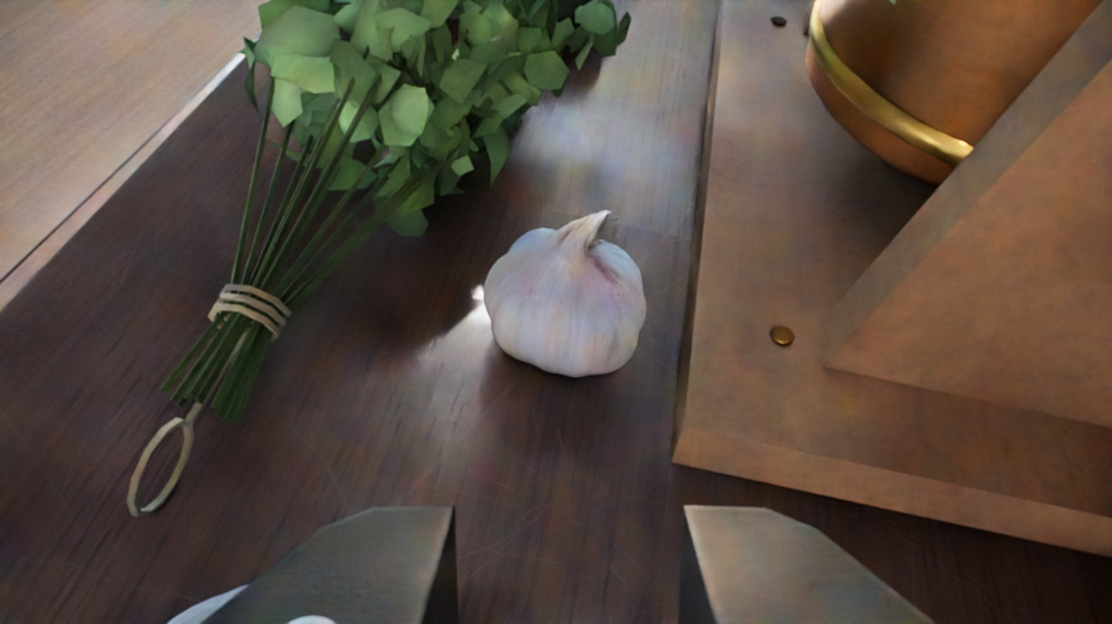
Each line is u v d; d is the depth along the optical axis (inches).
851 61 9.81
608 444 9.32
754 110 12.84
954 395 9.10
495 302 9.23
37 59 32.18
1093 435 8.93
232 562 7.85
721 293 9.81
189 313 9.94
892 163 9.73
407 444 9.01
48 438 8.54
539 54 12.01
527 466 8.99
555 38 12.61
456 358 9.94
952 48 8.55
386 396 9.42
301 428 8.99
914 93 9.12
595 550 8.39
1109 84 6.23
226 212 11.27
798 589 3.12
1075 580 8.80
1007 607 8.48
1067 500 8.28
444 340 10.12
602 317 8.88
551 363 9.14
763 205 11.14
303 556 3.34
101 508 8.08
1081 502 8.28
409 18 9.52
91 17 34.80
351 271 10.76
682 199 12.69
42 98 30.48
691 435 8.43
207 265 10.53
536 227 11.82
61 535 7.84
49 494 8.11
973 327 8.32
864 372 9.11
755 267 10.22
